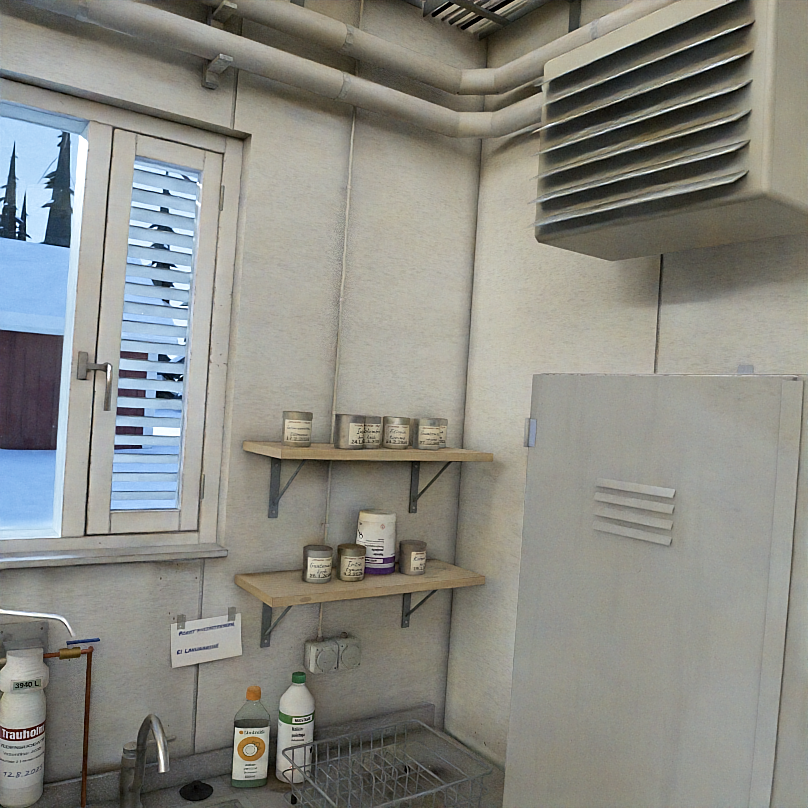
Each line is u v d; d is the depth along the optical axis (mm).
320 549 1711
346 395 1895
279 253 1775
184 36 1525
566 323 1805
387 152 1939
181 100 1625
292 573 1786
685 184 1126
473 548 2048
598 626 1097
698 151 1111
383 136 1930
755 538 902
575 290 1786
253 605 1768
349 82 1746
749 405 918
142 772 1476
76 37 1494
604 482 1101
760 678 884
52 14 1466
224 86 1680
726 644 924
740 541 918
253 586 1643
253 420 1752
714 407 959
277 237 1770
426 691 2077
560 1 1876
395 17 1937
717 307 1465
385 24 1920
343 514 1902
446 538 2098
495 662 1947
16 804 1386
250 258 1733
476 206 2117
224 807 1584
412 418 2016
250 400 1746
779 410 885
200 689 1699
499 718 1921
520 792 1210
